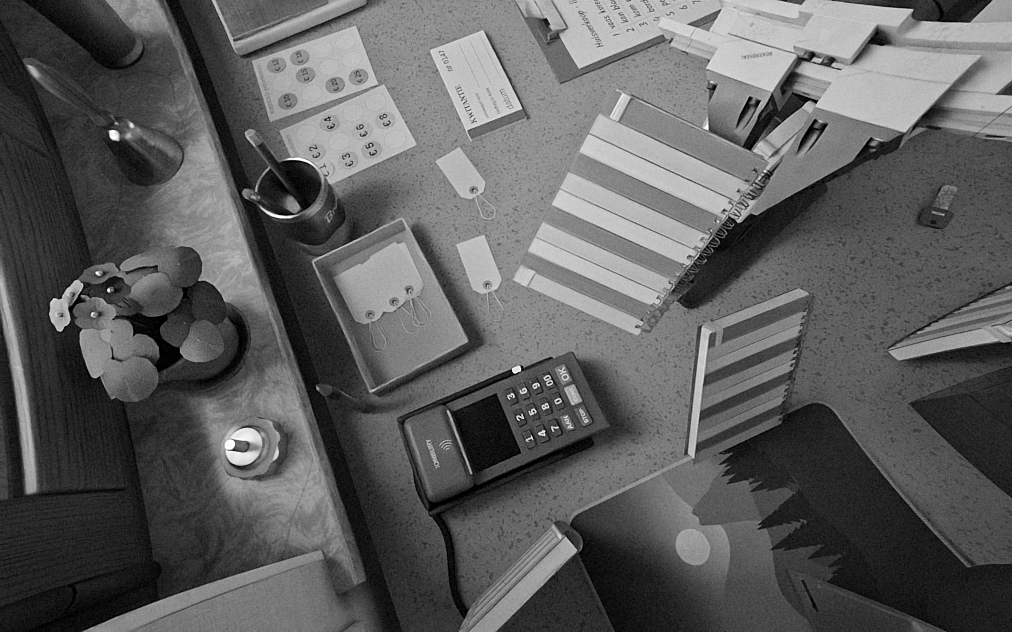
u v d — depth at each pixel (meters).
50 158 0.588
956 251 0.570
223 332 0.467
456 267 0.609
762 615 0.475
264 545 0.457
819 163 0.308
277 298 0.635
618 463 0.526
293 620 0.362
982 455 0.492
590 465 0.528
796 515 0.497
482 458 0.503
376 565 0.563
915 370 0.534
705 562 0.490
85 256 0.556
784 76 0.312
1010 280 0.557
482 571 0.505
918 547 0.486
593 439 0.535
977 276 0.560
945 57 0.276
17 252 0.448
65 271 0.483
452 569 0.501
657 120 0.321
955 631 0.411
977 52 0.279
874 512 0.495
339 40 0.731
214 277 0.545
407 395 0.565
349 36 0.731
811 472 0.508
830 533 0.491
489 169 0.648
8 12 0.668
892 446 0.514
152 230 0.568
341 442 0.555
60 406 0.411
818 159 0.308
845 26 0.285
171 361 0.435
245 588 0.325
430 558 0.512
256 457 0.453
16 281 0.432
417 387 0.567
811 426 0.521
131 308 0.407
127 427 0.498
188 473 0.482
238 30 0.716
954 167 0.599
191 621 0.274
